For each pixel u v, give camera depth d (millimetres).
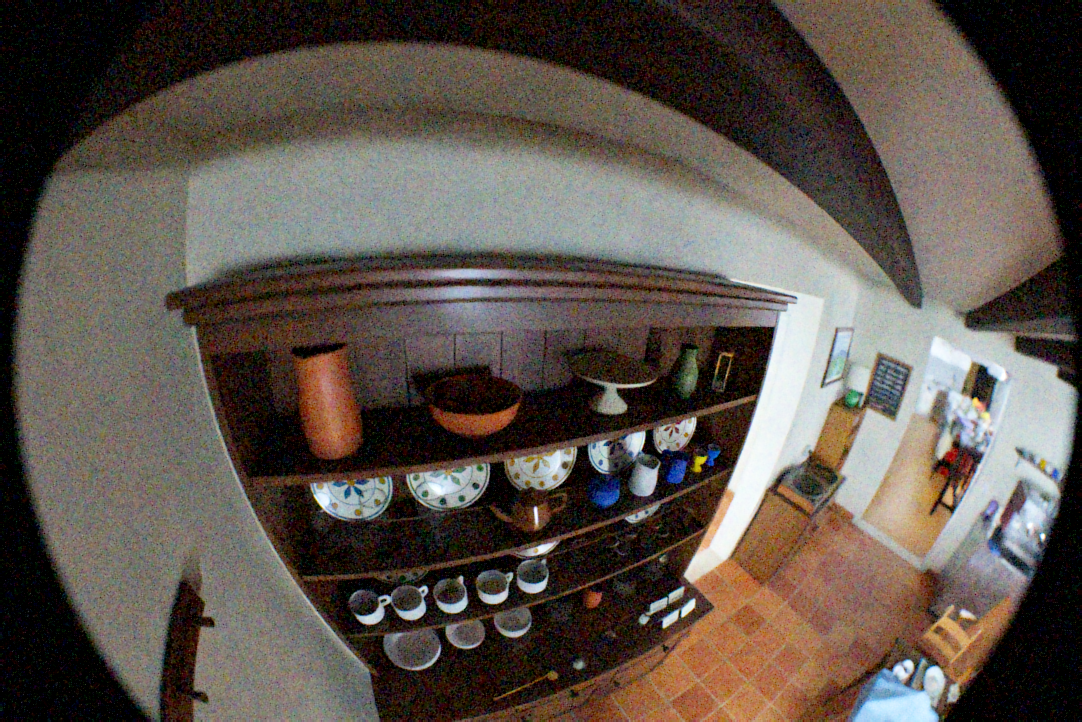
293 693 372
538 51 181
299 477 438
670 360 1008
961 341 1231
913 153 219
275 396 568
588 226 764
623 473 989
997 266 260
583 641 958
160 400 313
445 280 408
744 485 2093
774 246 1114
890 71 109
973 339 1094
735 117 234
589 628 1016
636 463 889
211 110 244
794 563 2009
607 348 888
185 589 223
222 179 378
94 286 127
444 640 908
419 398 719
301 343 384
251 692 232
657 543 1052
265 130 387
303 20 87
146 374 275
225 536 443
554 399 814
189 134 271
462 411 697
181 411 382
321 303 365
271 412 549
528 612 1005
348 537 631
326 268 364
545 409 761
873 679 438
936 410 4255
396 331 441
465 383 720
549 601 1035
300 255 525
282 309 342
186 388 409
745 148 306
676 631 970
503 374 787
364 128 487
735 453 1005
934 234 440
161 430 305
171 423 341
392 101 464
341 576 528
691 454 1094
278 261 506
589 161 705
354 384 644
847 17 83
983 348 985
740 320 754
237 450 372
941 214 318
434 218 618
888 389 2042
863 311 2060
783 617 1534
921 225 451
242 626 350
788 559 1870
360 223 559
